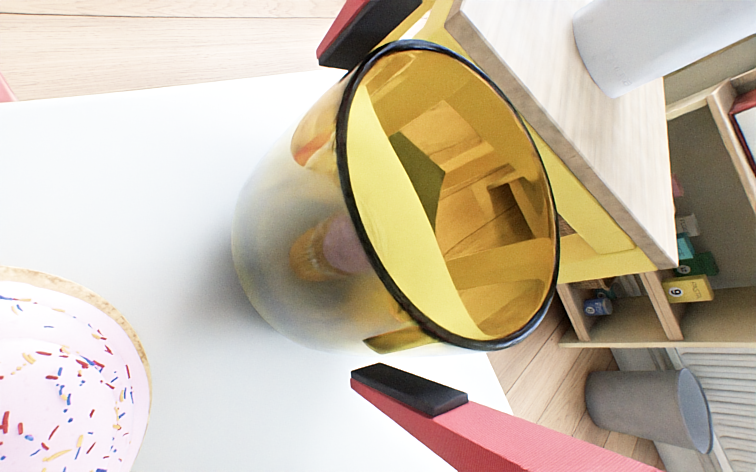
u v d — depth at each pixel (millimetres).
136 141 129
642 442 1406
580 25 345
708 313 1049
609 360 1414
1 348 61
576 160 301
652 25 307
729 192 1067
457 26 247
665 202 388
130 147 128
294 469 134
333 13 997
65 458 61
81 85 614
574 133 296
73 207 115
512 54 266
